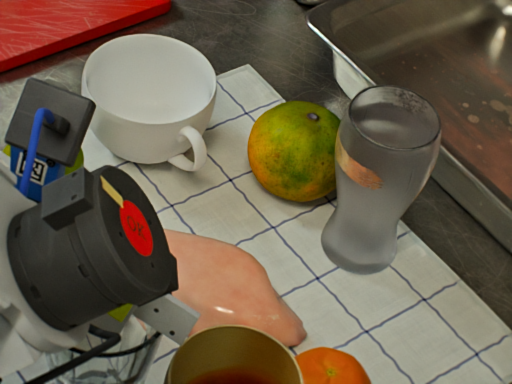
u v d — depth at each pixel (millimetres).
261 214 936
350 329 866
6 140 623
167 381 696
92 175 530
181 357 726
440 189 980
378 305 885
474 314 890
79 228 518
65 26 1046
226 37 1084
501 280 918
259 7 1121
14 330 531
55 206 519
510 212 880
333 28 1034
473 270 922
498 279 918
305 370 774
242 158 977
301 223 934
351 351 853
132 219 543
